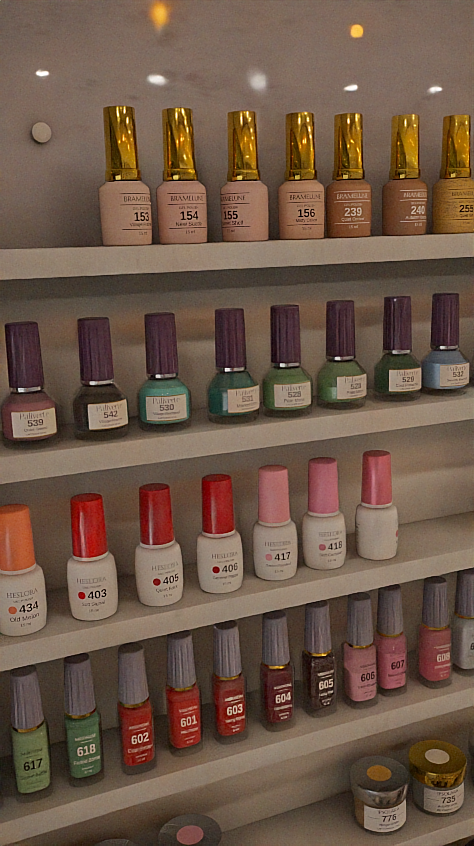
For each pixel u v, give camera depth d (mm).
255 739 594
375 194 621
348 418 562
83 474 570
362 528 607
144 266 487
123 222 487
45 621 521
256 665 654
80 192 538
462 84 632
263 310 599
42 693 589
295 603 573
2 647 498
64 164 531
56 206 534
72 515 519
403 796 658
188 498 604
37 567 518
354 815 684
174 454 517
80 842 623
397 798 654
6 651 499
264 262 516
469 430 692
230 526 556
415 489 682
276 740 592
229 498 553
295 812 690
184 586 574
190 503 606
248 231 522
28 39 510
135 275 558
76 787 549
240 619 641
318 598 580
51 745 596
